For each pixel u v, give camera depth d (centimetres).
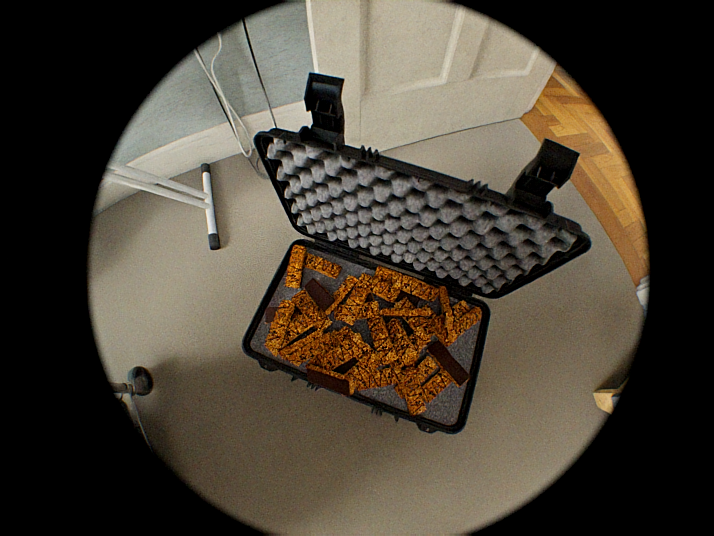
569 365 64.3
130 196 81.2
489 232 37.0
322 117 30.9
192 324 66.0
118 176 52.2
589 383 62.3
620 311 70.1
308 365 49.9
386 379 49.4
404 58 59.8
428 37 56.0
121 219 77.6
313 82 26.9
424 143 91.5
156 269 71.4
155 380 60.1
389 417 59.5
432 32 54.9
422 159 88.5
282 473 54.1
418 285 53.3
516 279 45.2
